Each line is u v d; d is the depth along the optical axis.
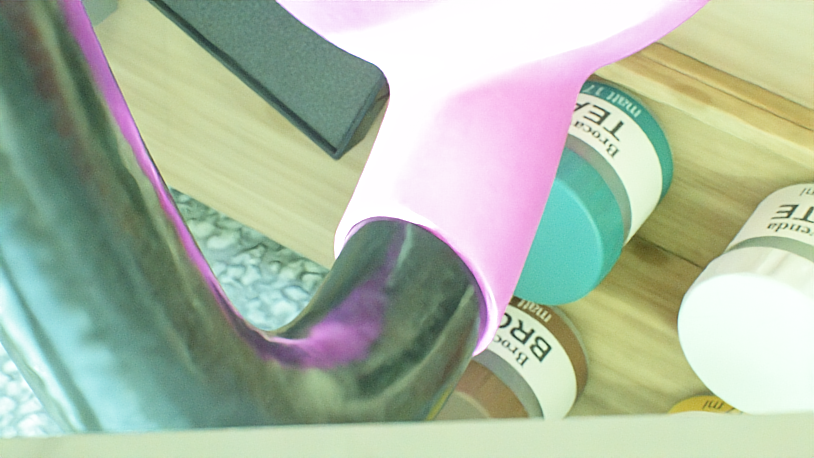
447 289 0.291
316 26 0.316
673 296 0.412
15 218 0.223
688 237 0.419
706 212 0.412
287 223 0.514
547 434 0.053
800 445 0.052
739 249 0.370
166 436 0.054
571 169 0.376
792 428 0.053
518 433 0.053
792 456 0.052
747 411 0.380
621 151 0.388
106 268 0.229
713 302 0.368
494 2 0.288
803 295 0.354
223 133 0.507
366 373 0.275
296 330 0.277
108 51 0.516
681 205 0.415
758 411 0.378
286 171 0.501
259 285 0.537
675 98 0.388
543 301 0.397
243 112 0.497
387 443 0.053
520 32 0.295
